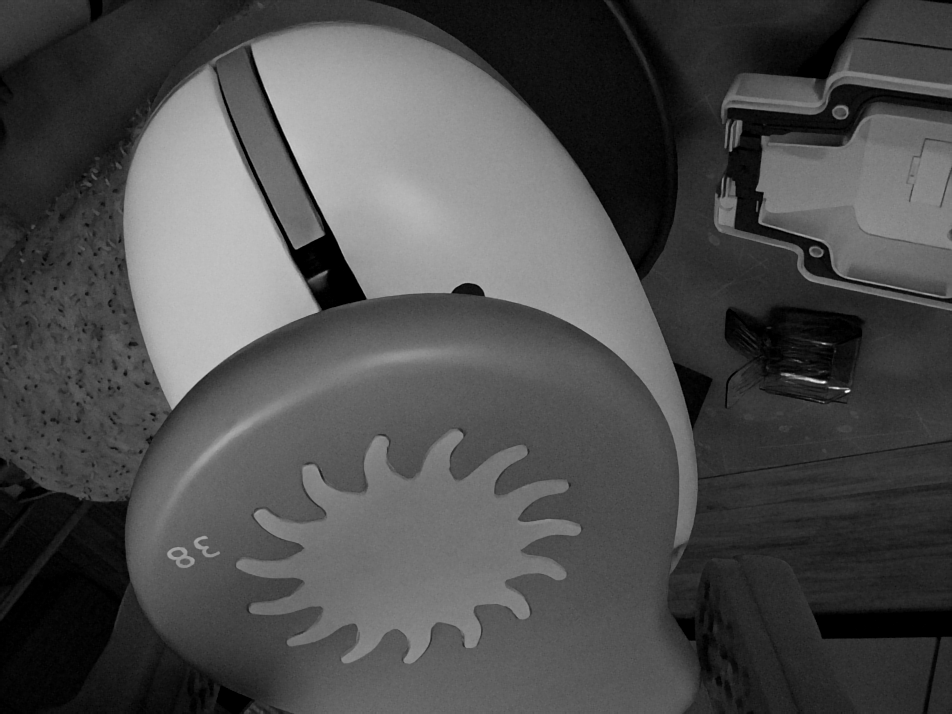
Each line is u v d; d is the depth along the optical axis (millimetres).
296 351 90
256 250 125
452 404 93
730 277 578
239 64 128
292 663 111
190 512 95
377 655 113
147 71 651
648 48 493
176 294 129
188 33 612
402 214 124
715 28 472
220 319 128
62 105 713
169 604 102
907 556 1958
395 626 110
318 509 98
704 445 698
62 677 4128
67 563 4242
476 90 132
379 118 124
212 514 96
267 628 107
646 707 138
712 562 145
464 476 99
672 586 2395
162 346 134
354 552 102
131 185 134
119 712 110
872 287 463
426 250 125
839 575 2093
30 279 574
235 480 94
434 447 95
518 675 121
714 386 651
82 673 4183
